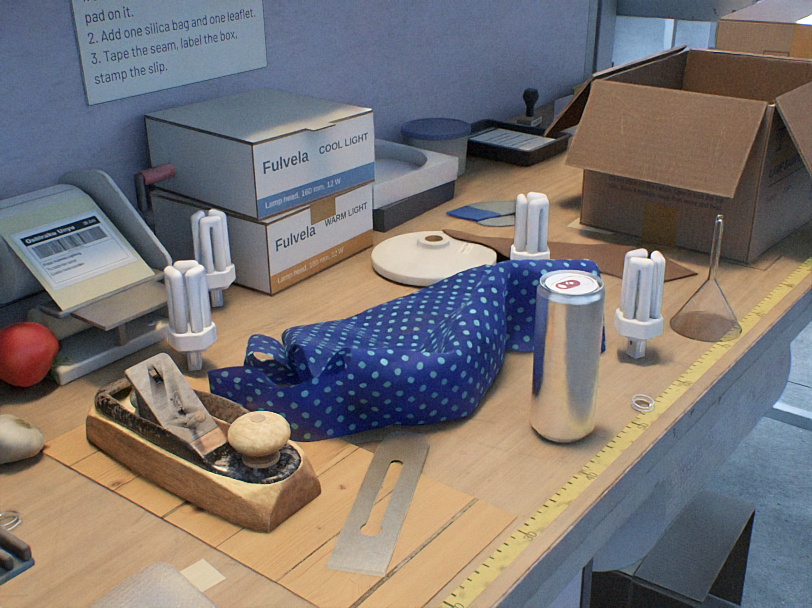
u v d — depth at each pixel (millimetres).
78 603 692
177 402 827
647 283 962
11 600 697
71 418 917
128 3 1178
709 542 1636
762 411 1646
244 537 751
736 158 1159
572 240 1322
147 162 1259
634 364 1000
